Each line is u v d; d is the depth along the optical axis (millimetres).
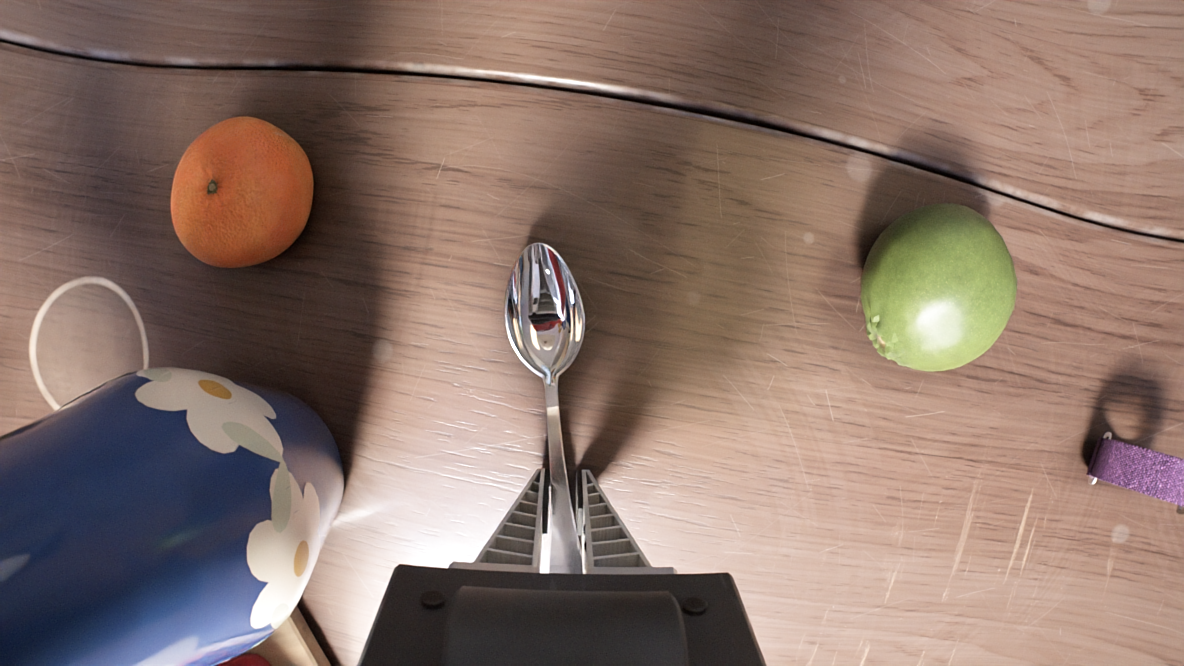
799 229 263
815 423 268
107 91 261
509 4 258
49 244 265
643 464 269
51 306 267
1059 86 258
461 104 261
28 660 101
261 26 259
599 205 263
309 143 262
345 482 270
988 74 258
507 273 265
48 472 119
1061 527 270
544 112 261
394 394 268
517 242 264
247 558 158
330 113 262
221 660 165
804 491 269
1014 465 268
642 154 262
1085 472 269
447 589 147
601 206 263
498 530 205
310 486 203
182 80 261
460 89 261
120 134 262
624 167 262
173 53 260
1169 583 272
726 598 148
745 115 262
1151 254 262
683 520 270
